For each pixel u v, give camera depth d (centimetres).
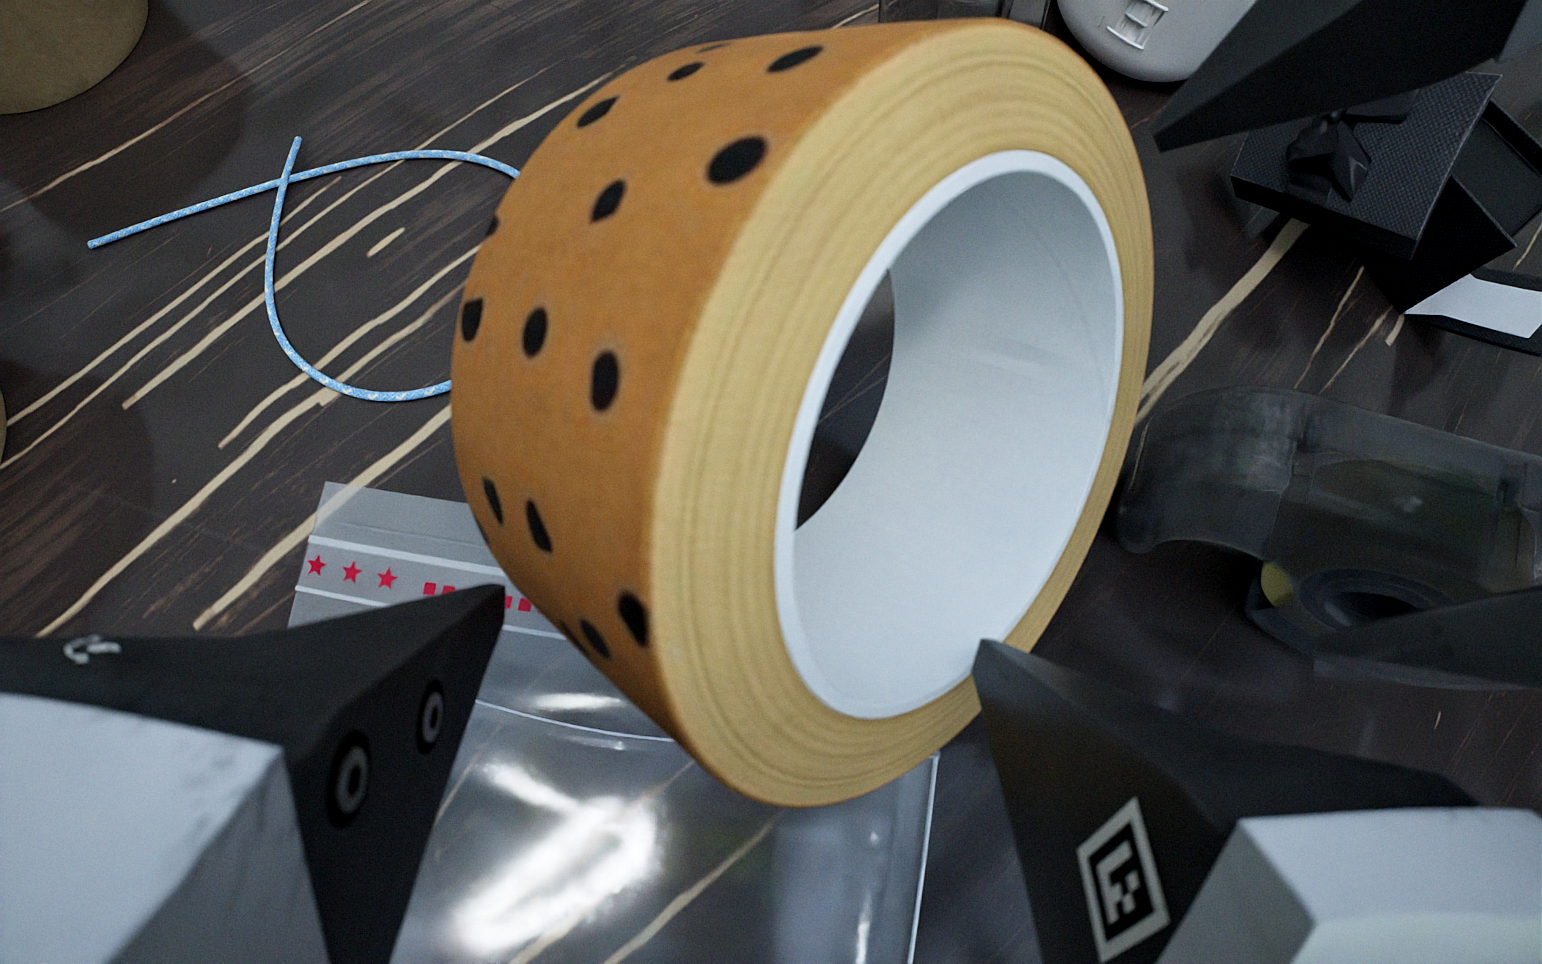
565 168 8.6
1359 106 21.8
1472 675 7.4
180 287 21.2
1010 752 9.8
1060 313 12.6
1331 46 9.6
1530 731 21.8
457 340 9.5
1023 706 9.6
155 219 21.4
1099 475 13.4
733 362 6.6
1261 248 26.1
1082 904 7.2
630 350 6.7
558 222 8.1
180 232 21.7
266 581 19.1
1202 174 26.7
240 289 21.4
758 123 6.7
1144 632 21.3
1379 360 25.4
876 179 7.0
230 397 20.4
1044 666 10.1
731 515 7.2
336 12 24.9
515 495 8.7
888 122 6.9
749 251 6.3
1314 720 21.1
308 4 24.9
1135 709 8.4
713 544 7.1
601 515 7.1
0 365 19.8
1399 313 26.2
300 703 5.3
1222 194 26.6
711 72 8.1
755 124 6.7
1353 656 8.7
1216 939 5.2
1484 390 25.8
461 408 9.5
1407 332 26.0
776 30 26.3
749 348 6.7
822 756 9.9
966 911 18.7
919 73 7.0
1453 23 9.2
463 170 23.3
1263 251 26.0
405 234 22.4
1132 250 11.5
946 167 7.6
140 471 19.4
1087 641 21.1
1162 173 26.4
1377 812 5.5
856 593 13.9
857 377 22.6
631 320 6.7
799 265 6.7
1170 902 5.9
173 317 20.9
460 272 22.2
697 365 6.4
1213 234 25.9
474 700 9.5
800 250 6.7
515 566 9.9
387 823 6.5
